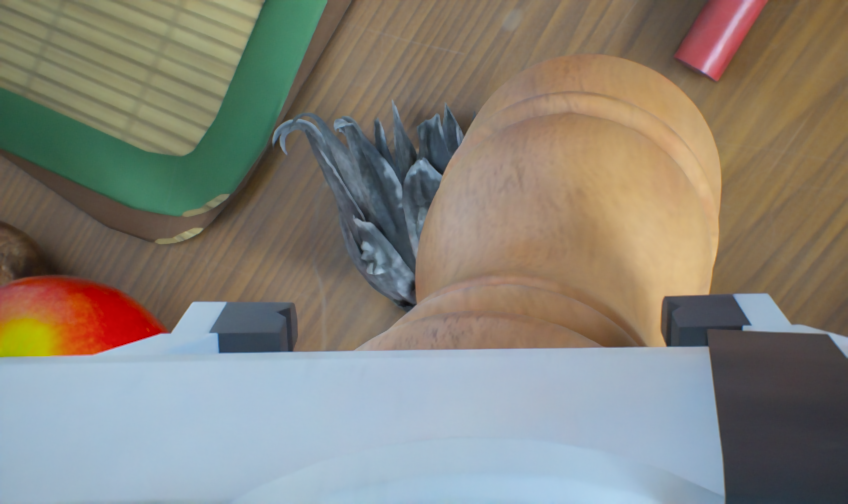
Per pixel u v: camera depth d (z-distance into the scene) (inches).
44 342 16.29
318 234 18.37
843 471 3.24
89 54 19.59
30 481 4.51
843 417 3.88
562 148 9.61
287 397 5.13
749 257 16.38
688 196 9.91
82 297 16.82
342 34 18.67
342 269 18.18
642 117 10.45
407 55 18.29
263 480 4.45
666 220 9.42
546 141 9.72
